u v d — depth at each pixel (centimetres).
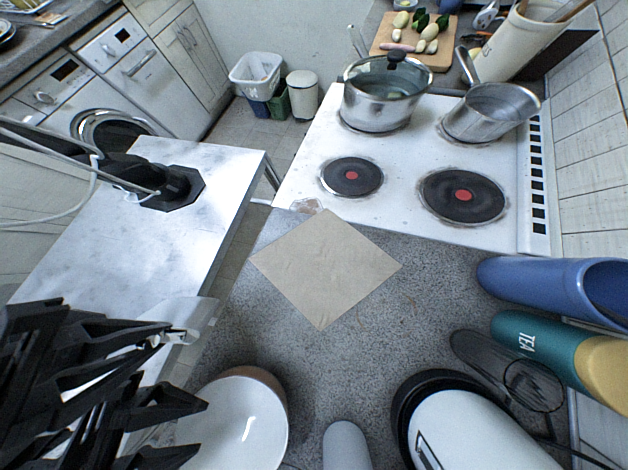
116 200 54.1
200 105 142.7
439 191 40.9
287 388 28.7
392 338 30.6
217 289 118.0
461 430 20.5
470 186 41.0
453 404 23.3
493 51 42.6
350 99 41.1
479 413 21.9
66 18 72.3
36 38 67.9
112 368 17.0
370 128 45.7
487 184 41.0
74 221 52.1
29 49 66.8
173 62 114.2
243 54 139.6
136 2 89.7
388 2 67.8
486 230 38.2
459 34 59.3
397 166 44.5
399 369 29.1
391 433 26.5
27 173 77.1
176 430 22.4
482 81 48.0
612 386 18.6
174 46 112.3
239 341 31.2
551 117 45.5
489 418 21.3
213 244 48.2
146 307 43.4
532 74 48.8
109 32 84.7
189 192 53.1
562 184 37.9
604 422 23.8
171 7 103.9
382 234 36.9
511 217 38.9
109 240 49.7
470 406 22.8
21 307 12.3
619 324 20.5
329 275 34.4
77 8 74.8
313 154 46.7
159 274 46.0
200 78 135.4
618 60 36.1
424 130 48.1
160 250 48.2
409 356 29.6
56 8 76.3
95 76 87.8
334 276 34.3
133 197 54.2
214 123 169.6
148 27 97.2
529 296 25.2
